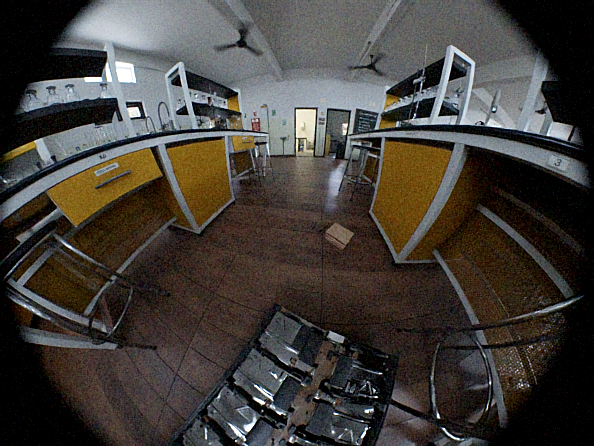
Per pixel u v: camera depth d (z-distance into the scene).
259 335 0.266
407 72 1.137
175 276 0.486
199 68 1.303
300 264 0.634
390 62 1.087
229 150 0.874
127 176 0.193
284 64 1.965
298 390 0.129
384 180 0.672
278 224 0.925
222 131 0.677
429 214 0.309
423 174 0.318
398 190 0.526
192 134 0.453
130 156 0.184
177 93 1.323
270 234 0.832
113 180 0.135
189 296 0.416
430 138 0.229
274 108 3.331
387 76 1.666
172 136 0.344
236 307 0.423
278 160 3.636
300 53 1.489
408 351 0.199
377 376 0.129
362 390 0.108
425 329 0.176
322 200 1.257
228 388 0.110
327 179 1.893
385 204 0.696
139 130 0.944
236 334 0.326
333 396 0.109
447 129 0.147
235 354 0.259
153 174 0.304
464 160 0.135
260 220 0.967
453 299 0.278
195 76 0.445
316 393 0.122
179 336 0.249
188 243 0.718
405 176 0.444
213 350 0.251
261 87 2.786
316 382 0.149
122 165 0.163
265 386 0.137
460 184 0.184
